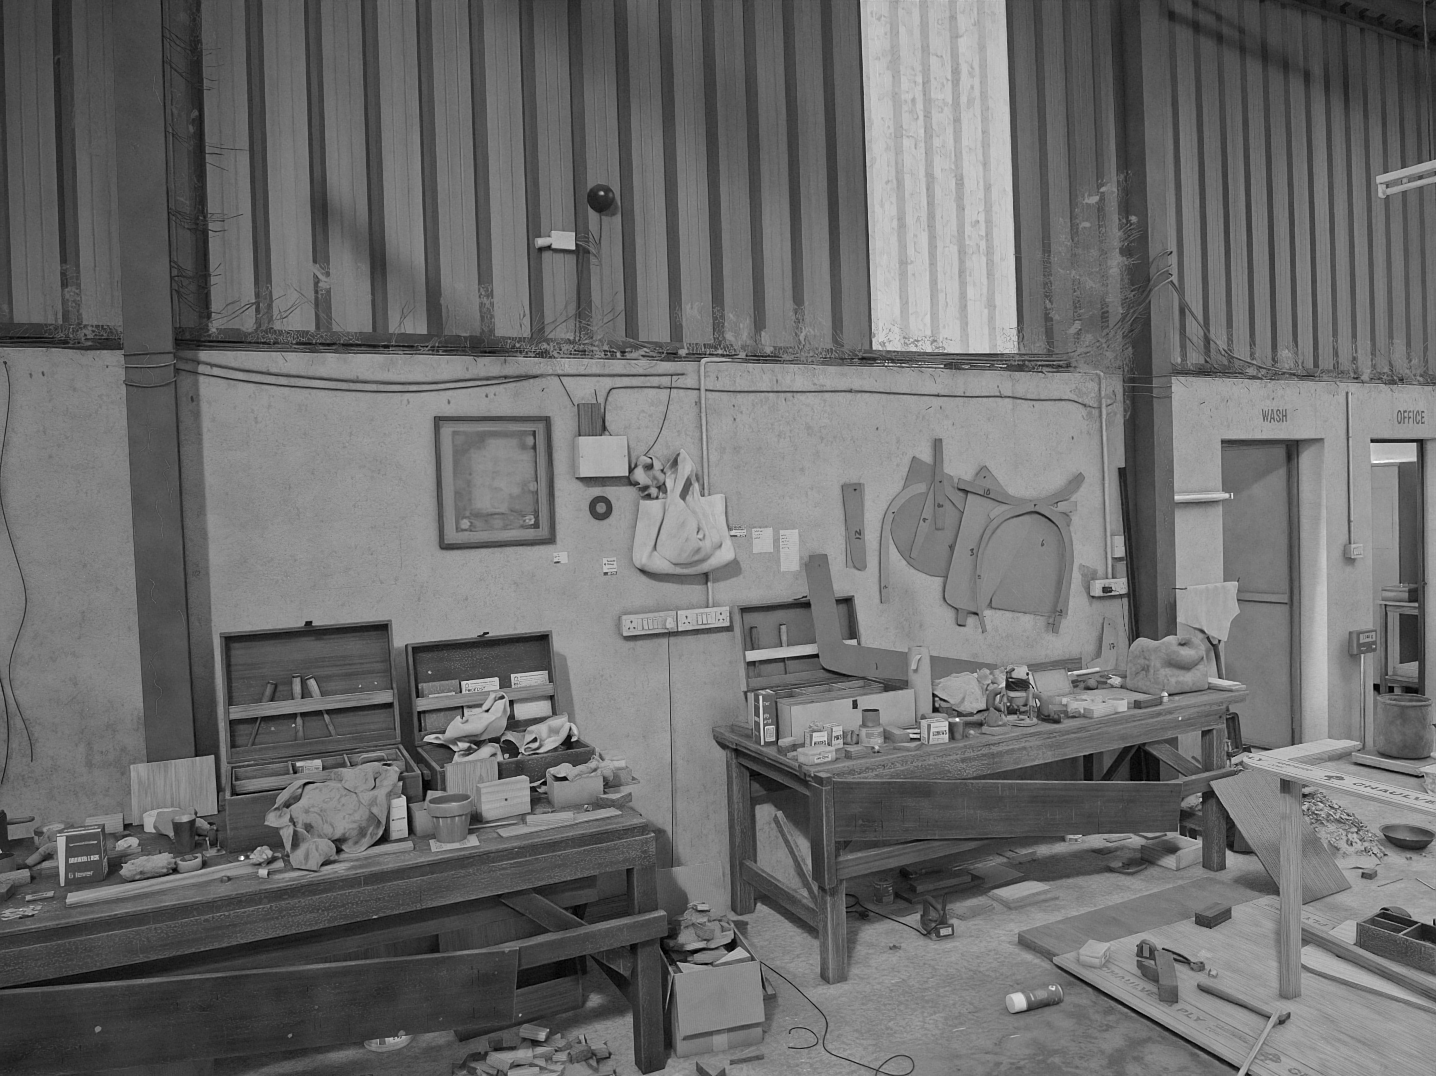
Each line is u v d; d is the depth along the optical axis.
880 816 3.885
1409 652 8.373
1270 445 6.853
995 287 5.438
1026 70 5.515
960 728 4.189
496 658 4.025
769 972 4.010
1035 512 5.439
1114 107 5.662
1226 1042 3.231
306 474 3.863
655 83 4.567
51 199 3.560
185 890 2.784
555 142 4.369
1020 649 5.423
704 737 4.615
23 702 3.466
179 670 3.495
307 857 2.904
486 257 4.275
